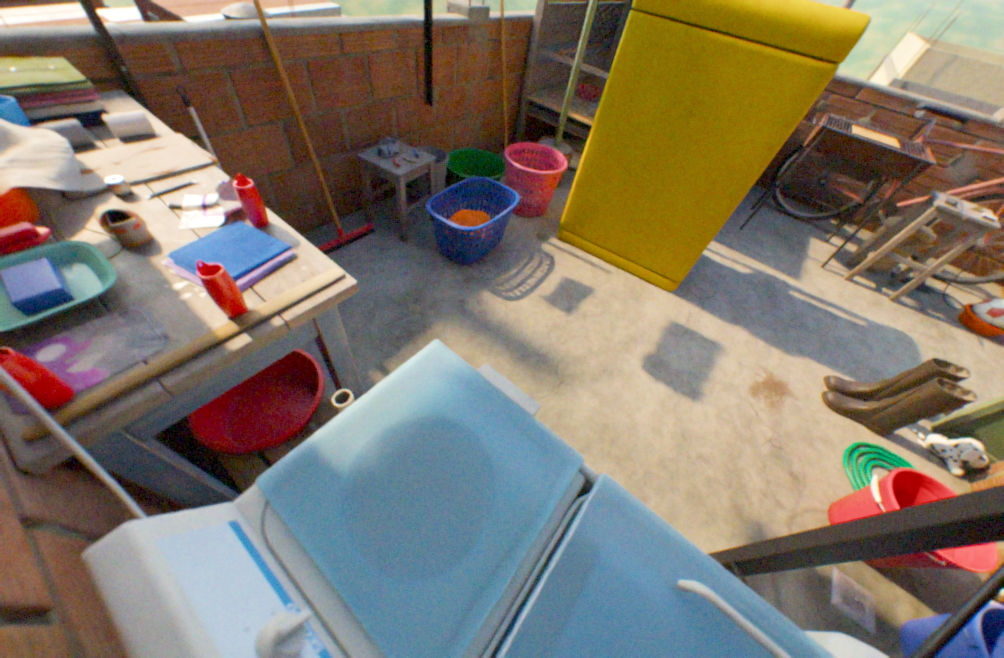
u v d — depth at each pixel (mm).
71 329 566
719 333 1941
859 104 2724
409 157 1895
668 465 1396
